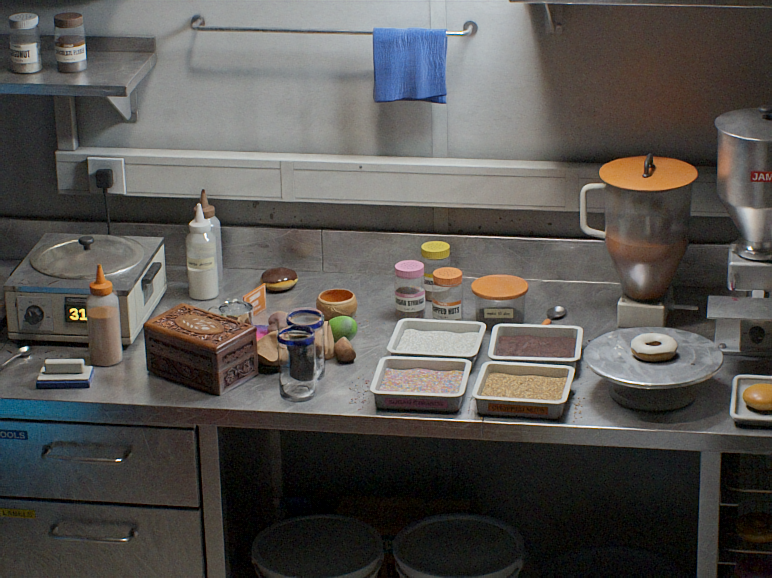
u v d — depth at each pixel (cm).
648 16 474.1
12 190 514.4
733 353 460.1
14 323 472.7
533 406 434.4
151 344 456.4
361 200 496.0
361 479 527.9
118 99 491.4
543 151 489.5
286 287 495.8
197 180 500.7
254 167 497.1
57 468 458.9
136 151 502.9
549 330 465.8
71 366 454.6
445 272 473.8
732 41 473.2
